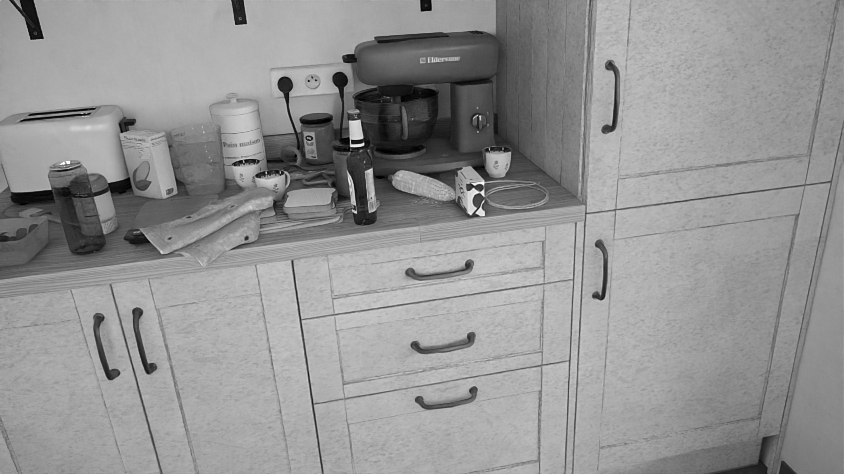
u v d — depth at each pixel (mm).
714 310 1595
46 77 1638
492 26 1817
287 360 1398
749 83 1379
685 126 1386
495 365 1515
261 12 1682
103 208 1343
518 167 1628
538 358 1533
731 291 1583
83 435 1373
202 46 1684
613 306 1528
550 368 1552
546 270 1445
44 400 1325
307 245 1286
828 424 1647
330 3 1708
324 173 1631
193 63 1695
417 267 1383
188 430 1419
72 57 1632
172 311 1308
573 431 1643
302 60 1748
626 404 1653
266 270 1310
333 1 1707
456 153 1632
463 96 1589
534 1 1514
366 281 1371
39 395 1318
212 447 1450
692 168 1425
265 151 1799
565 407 1608
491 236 1385
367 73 1526
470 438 1591
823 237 1572
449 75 1560
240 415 1433
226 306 1328
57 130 1503
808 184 1509
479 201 1332
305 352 1425
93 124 1519
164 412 1385
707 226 1492
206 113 1749
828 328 1606
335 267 1338
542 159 1594
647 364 1617
